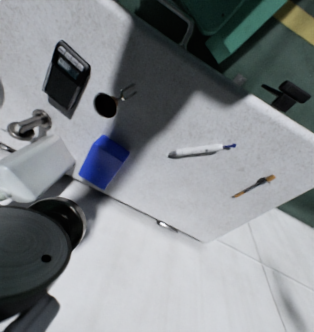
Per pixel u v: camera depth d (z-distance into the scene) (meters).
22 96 0.395
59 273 0.070
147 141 0.397
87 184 0.550
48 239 0.081
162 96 0.326
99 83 0.337
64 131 0.432
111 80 0.329
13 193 0.339
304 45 0.677
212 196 0.461
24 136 0.379
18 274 0.061
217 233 0.560
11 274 0.059
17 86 0.382
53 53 0.305
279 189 0.401
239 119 0.322
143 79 0.315
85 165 0.419
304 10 0.627
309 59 0.698
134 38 0.280
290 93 0.302
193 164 0.409
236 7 0.485
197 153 0.371
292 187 0.390
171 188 0.476
